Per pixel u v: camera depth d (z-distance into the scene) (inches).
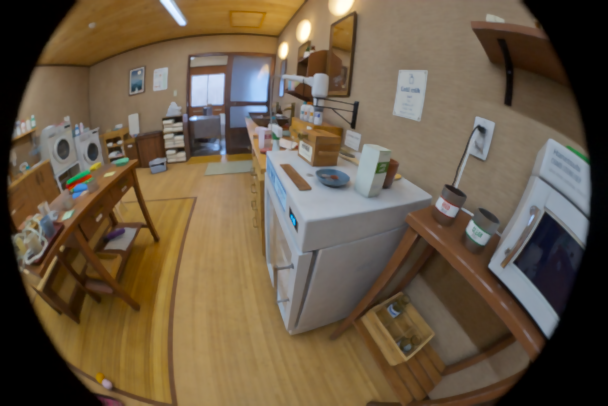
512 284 3.95
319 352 25.37
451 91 14.40
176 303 29.46
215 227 57.15
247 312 32.57
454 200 10.52
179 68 84.37
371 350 16.42
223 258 45.88
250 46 94.43
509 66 5.31
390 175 17.81
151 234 43.09
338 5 26.35
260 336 27.72
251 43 93.39
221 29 75.25
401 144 24.86
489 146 11.09
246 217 64.69
